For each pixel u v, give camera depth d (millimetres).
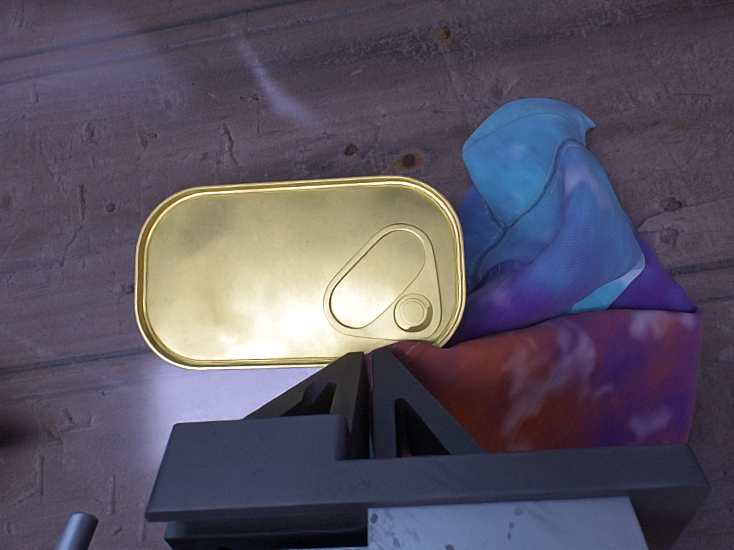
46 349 253
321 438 89
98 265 255
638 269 213
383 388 128
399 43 252
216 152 256
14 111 270
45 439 248
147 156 259
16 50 274
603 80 240
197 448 90
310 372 239
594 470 81
